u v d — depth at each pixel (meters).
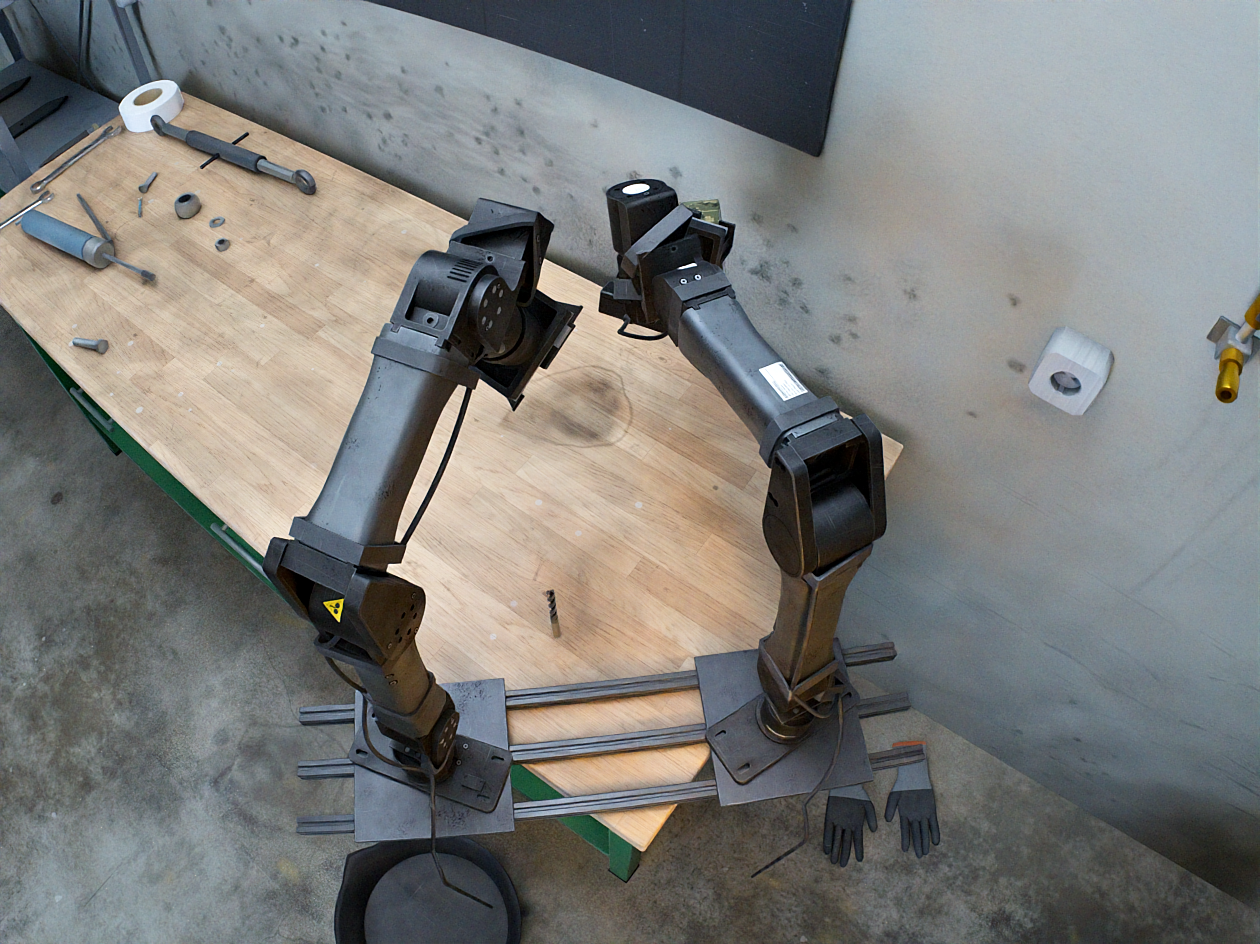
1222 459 0.901
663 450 1.206
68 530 2.111
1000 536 1.274
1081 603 1.253
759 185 1.091
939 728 1.826
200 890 1.592
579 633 1.045
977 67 0.783
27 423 2.332
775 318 1.257
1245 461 0.878
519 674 1.012
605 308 0.915
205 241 1.487
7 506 2.153
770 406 0.651
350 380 1.282
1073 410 0.954
